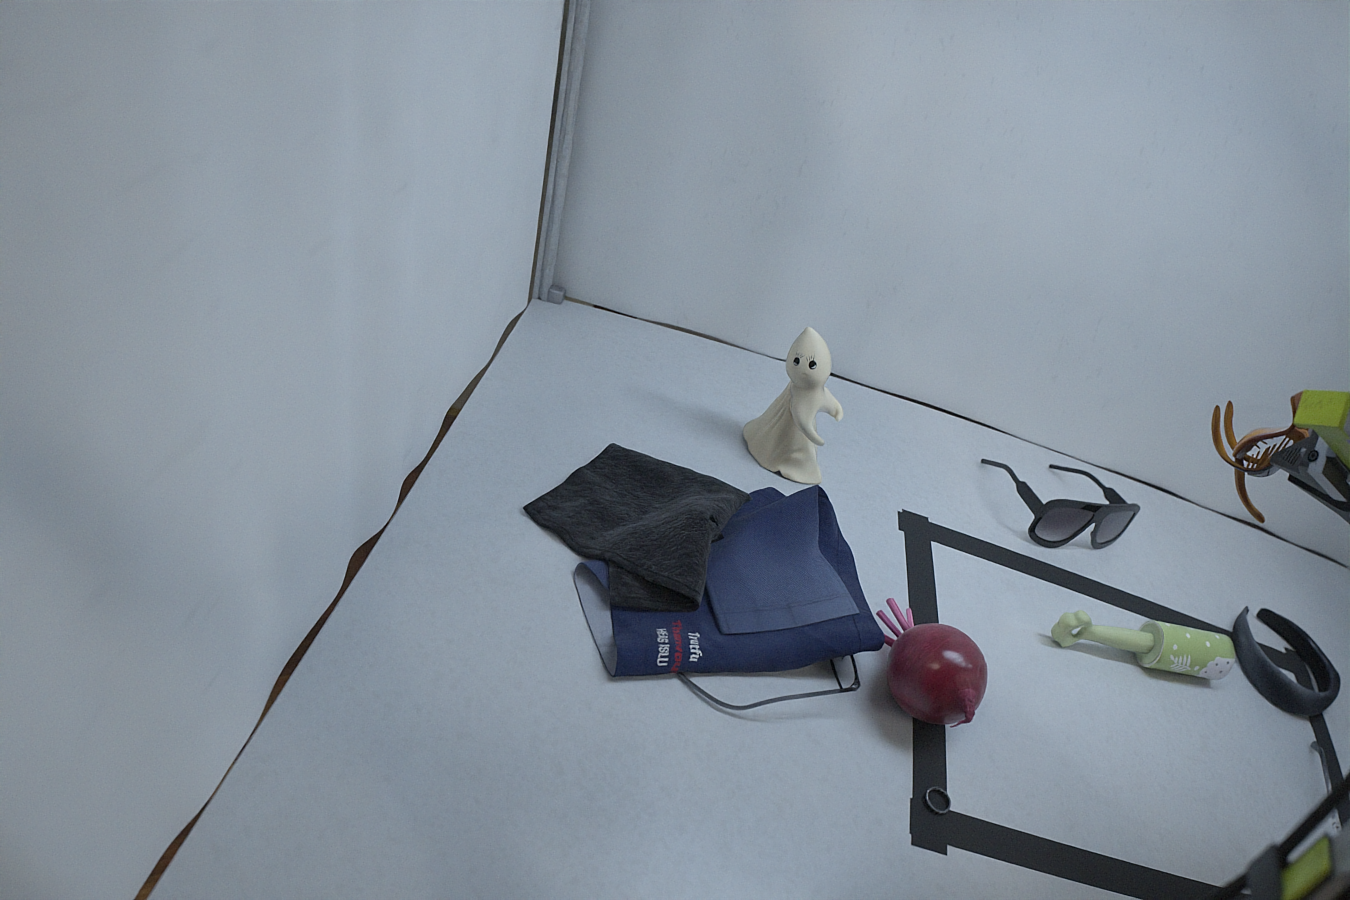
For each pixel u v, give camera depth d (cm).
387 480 68.3
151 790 44.6
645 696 58.5
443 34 51.8
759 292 91.0
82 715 36.0
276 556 52.7
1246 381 66.5
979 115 67.7
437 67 52.9
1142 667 58.8
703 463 79.1
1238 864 43.1
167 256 31.6
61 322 27.3
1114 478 79.9
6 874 32.4
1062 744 53.5
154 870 122.1
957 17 63.5
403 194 52.8
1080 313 73.3
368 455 63.7
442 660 60.8
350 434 59.5
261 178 37.2
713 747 55.1
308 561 58.0
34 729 32.4
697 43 77.0
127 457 33.4
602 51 82.3
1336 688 50.9
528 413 84.3
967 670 50.7
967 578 67.6
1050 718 55.5
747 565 64.0
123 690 38.8
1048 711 56.0
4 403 26.2
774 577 63.3
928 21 65.2
